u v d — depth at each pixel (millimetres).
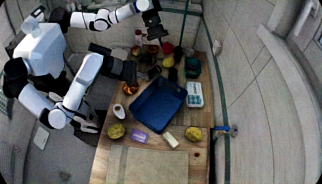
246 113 416
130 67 553
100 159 558
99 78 1977
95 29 606
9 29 643
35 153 1130
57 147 1275
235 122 485
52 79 506
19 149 887
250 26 405
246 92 436
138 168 545
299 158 136
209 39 987
